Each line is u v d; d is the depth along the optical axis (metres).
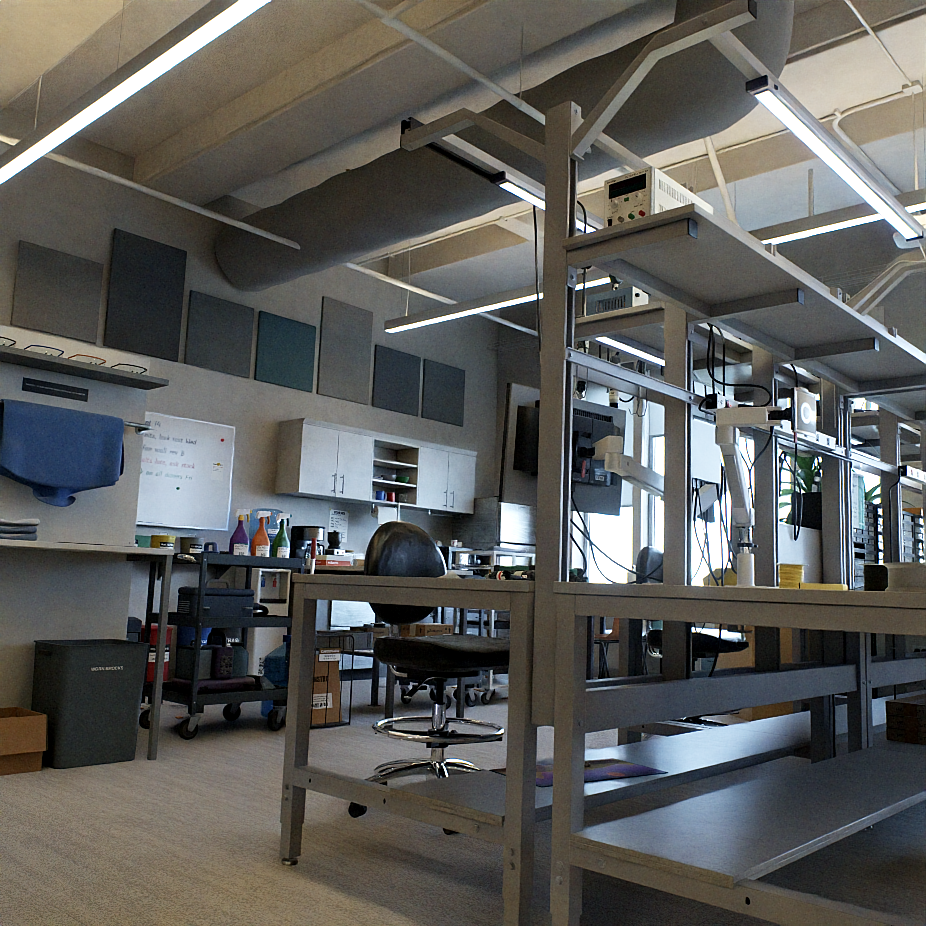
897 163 6.077
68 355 4.212
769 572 2.953
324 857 2.686
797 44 4.942
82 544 3.822
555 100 5.090
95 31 4.990
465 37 4.865
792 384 3.431
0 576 3.930
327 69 5.388
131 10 5.152
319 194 6.526
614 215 2.127
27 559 4.017
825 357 2.937
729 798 2.366
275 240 6.605
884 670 3.505
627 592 1.940
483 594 2.219
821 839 2.015
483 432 9.774
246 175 6.635
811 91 5.255
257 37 5.363
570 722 2.002
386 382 8.734
